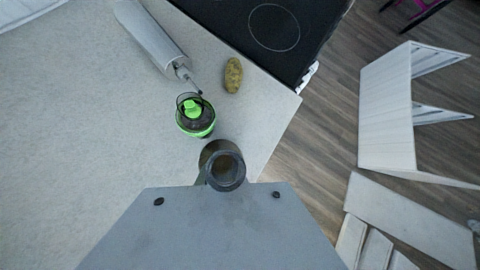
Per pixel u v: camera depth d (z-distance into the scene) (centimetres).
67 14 33.1
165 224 8.0
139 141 30.3
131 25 28.5
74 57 31.5
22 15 31.1
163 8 37.6
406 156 110.6
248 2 45.0
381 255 125.1
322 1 50.8
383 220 134.1
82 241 25.9
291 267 6.5
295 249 7.2
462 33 208.2
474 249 145.2
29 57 30.2
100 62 32.2
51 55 30.9
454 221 148.1
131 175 28.9
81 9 33.8
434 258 136.8
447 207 150.2
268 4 46.3
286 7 47.4
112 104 30.9
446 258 137.0
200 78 35.6
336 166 138.6
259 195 10.6
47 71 30.2
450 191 154.8
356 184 136.7
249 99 36.8
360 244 123.8
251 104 36.7
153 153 30.3
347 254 120.1
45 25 31.9
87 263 6.4
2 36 30.2
